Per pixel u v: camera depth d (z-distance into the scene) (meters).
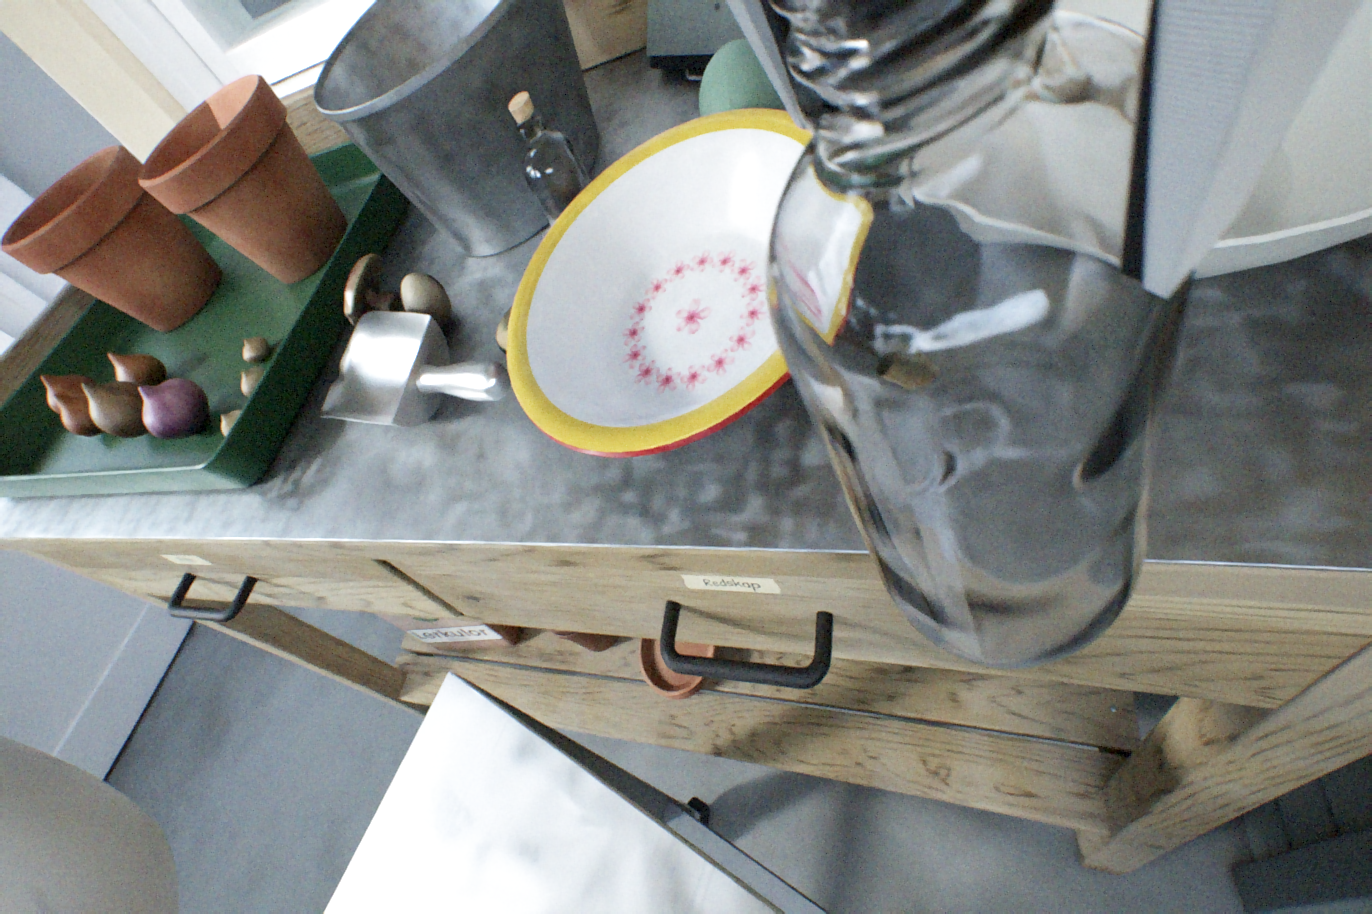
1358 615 0.232
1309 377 0.230
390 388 0.467
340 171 0.688
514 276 0.479
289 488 0.461
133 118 0.884
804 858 0.917
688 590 0.362
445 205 0.466
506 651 1.040
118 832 0.211
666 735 0.863
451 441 0.411
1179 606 0.254
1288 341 0.239
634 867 0.380
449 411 0.428
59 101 1.749
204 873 1.348
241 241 0.579
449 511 0.379
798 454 0.298
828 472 0.287
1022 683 0.727
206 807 1.435
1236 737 0.360
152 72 0.849
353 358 0.499
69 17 0.786
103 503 0.562
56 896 0.193
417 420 0.419
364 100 0.505
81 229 0.593
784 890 0.729
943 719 0.741
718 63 0.391
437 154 0.427
